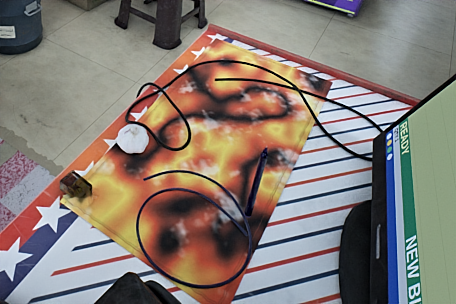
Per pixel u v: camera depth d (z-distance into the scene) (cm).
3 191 157.2
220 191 66.8
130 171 69.6
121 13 249.1
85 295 53.9
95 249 58.8
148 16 236.0
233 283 55.4
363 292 53.4
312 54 232.6
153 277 55.9
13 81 208.8
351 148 74.8
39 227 61.3
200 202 65.1
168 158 72.0
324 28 254.8
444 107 58.6
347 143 75.8
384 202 58.4
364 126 79.3
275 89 87.3
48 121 187.0
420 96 205.8
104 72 216.0
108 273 56.2
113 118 189.3
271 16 265.1
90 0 263.7
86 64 221.1
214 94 85.6
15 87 205.1
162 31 232.2
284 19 262.4
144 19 238.9
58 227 61.4
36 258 57.6
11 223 61.8
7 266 56.7
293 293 54.6
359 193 67.2
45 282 55.1
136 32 247.0
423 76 218.6
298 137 76.5
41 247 58.9
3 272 56.0
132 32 246.9
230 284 55.3
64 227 61.4
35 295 53.7
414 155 58.4
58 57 225.6
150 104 83.0
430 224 48.4
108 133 76.6
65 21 255.3
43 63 221.1
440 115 58.3
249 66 93.5
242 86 87.8
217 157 72.4
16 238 59.9
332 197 66.5
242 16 264.4
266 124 79.0
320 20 262.3
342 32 251.6
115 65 220.9
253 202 61.4
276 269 57.1
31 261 57.3
